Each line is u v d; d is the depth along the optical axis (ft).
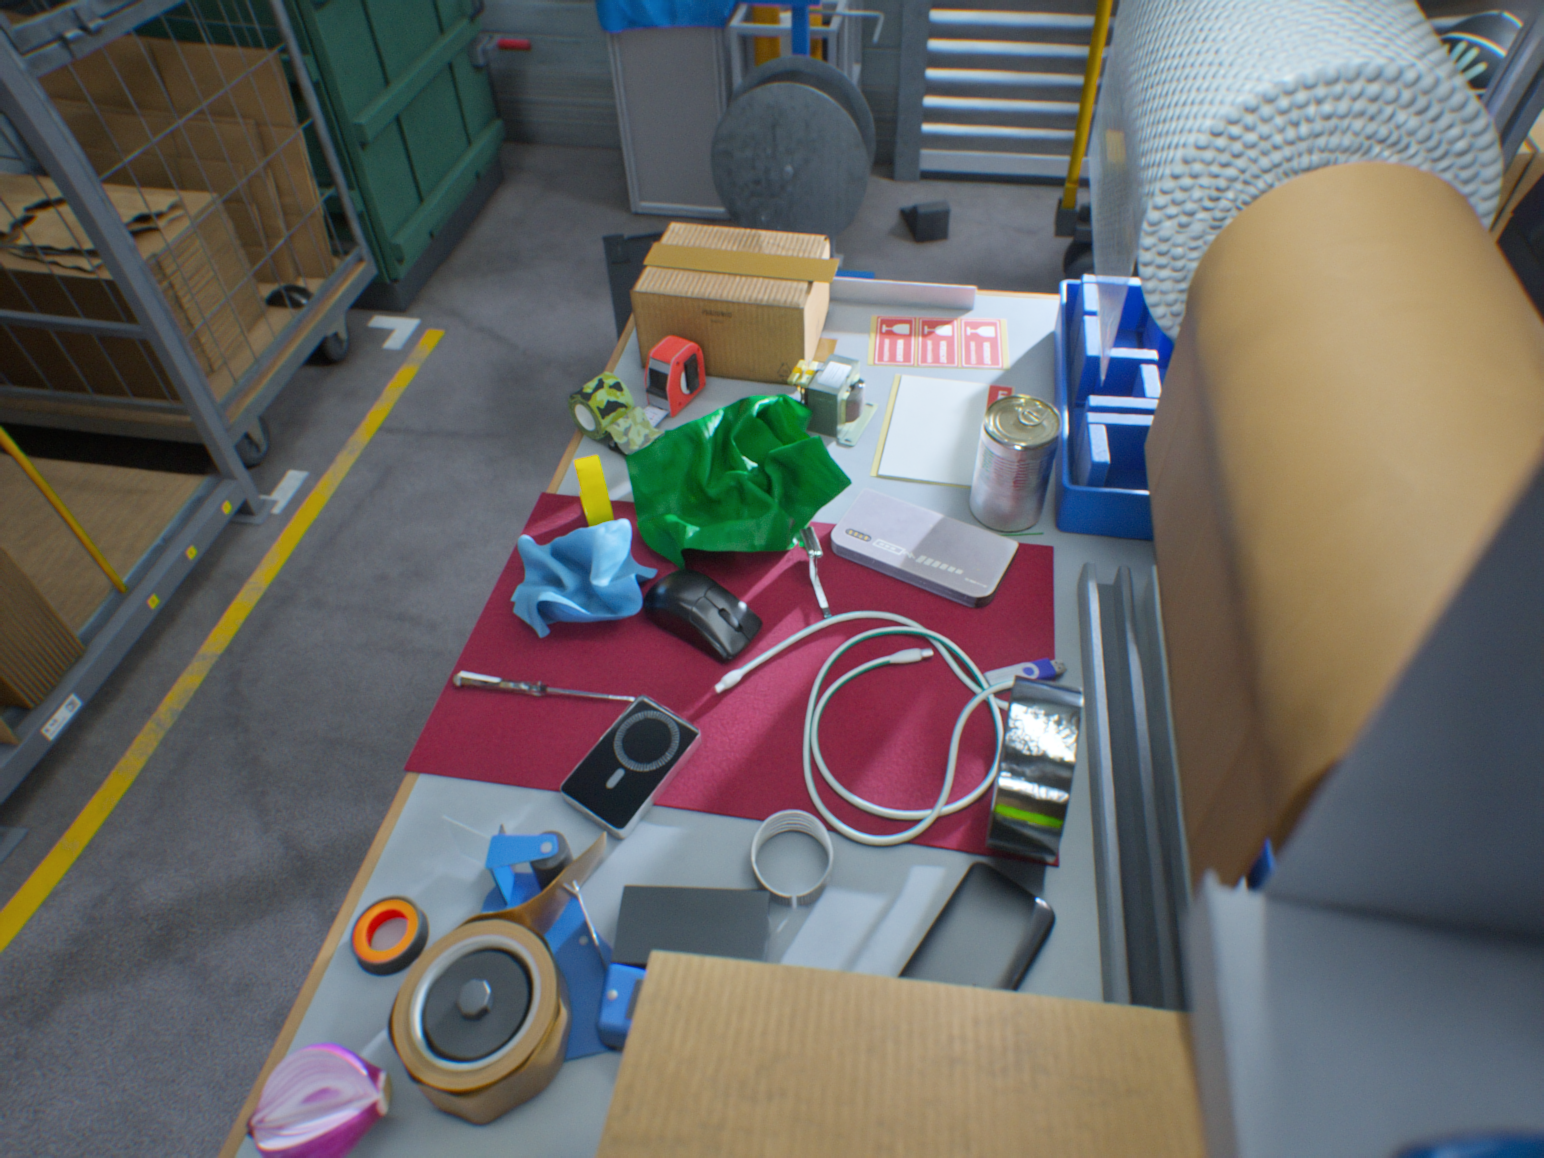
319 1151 1.986
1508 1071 0.850
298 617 6.927
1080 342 3.685
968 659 2.916
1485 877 0.873
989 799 2.645
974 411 3.755
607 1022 2.190
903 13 9.823
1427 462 1.386
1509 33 6.760
